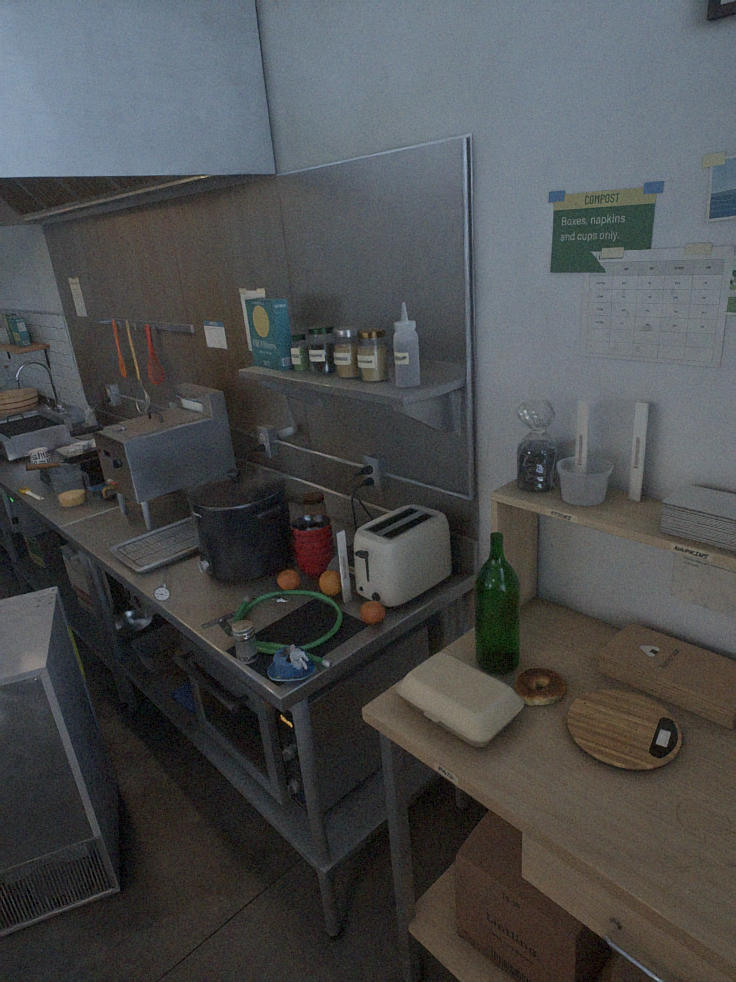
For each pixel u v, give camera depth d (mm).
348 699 1740
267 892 1909
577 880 1003
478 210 1434
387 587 1619
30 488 2770
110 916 1880
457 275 1525
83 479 2671
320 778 1732
